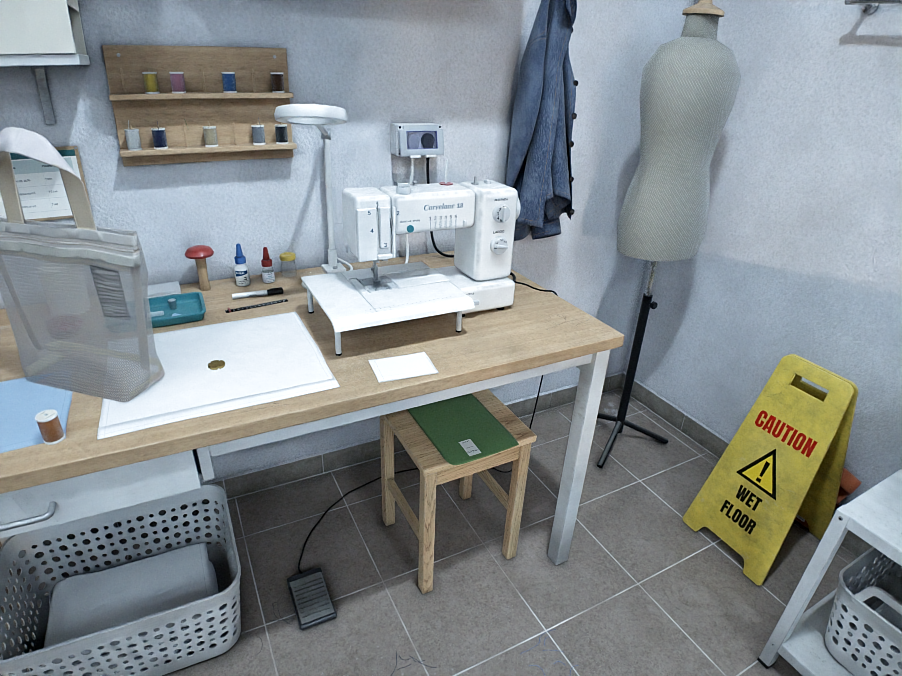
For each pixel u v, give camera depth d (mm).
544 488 1835
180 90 1165
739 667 1268
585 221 1946
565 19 1433
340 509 1708
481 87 1550
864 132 1388
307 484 1803
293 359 1057
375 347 1118
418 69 1444
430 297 1144
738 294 1831
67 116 1127
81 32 1074
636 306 2275
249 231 1418
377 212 1092
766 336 1763
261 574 1469
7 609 1121
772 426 1492
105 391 898
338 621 1353
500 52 1531
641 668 1266
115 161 1207
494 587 1468
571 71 1514
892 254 1382
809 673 1159
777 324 1720
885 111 1332
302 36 1281
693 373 2065
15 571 1212
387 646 1298
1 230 855
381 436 1516
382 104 1440
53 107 1108
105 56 1104
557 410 2266
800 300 1637
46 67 1073
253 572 1473
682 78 1403
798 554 1594
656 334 2202
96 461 776
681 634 1350
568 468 1403
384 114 1454
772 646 1239
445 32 1435
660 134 1499
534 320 1271
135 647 1097
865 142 1391
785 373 1473
